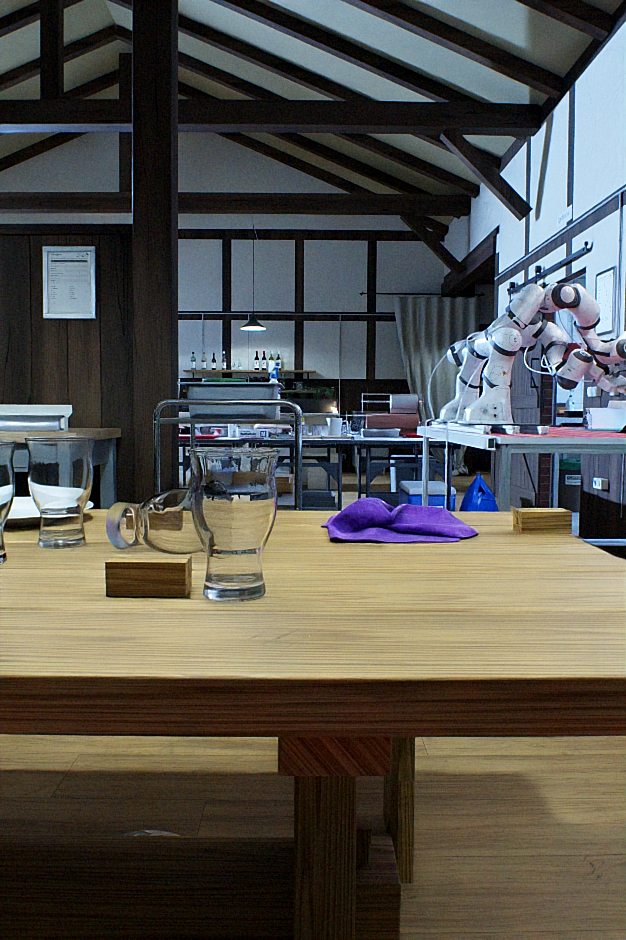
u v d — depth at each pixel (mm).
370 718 508
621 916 1338
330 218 11008
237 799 1755
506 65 5869
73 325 3358
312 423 9077
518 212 6554
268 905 905
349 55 6788
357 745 570
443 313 10866
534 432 2798
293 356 11152
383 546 996
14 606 677
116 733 507
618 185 4847
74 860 946
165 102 3248
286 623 632
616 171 4877
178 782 1834
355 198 9230
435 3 5645
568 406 7896
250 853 968
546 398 6487
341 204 9234
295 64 7709
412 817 1437
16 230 3312
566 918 1335
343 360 11163
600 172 5147
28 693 504
